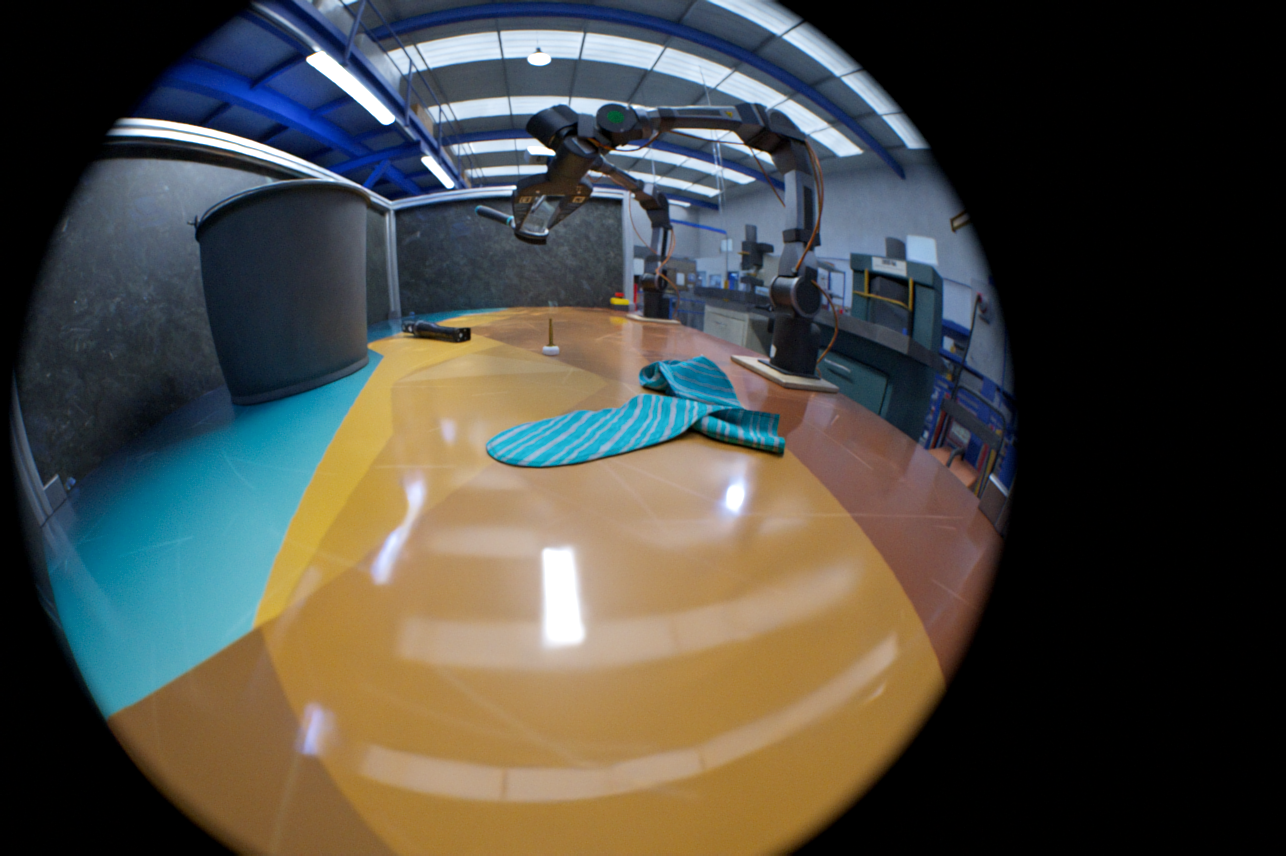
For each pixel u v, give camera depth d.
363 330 0.428
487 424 0.236
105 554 0.067
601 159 0.637
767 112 0.170
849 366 0.769
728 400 0.255
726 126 0.232
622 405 0.263
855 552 0.084
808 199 0.227
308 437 0.227
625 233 1.214
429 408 0.271
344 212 0.307
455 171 5.074
